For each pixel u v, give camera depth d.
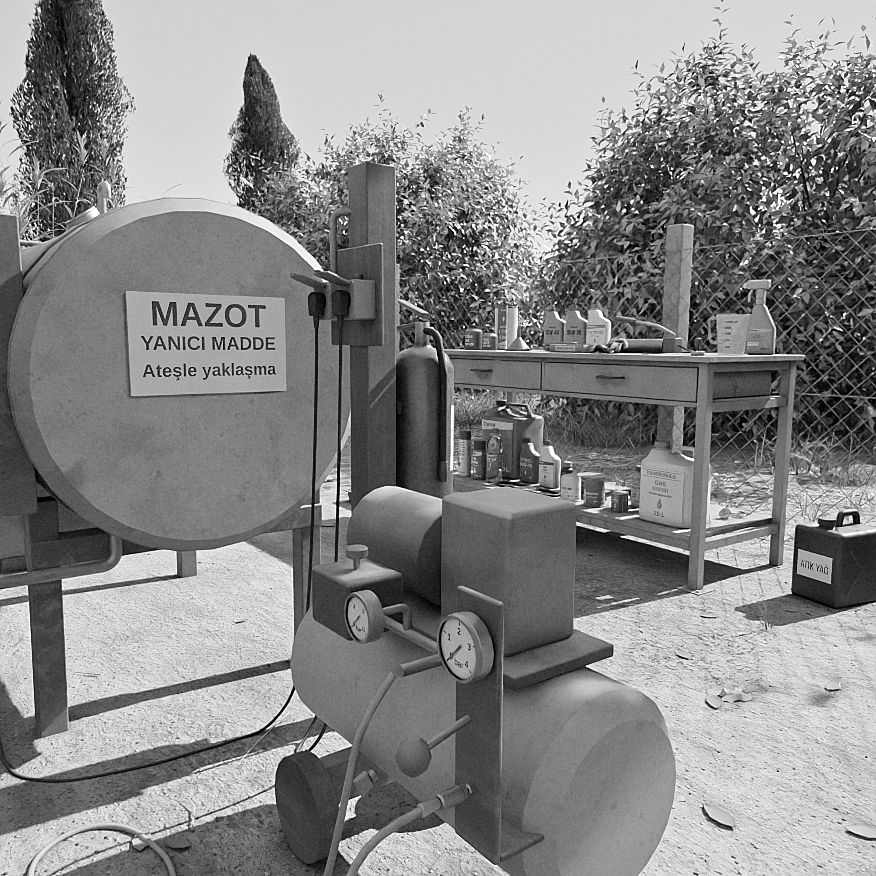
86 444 1.630
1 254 1.547
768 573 3.105
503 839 0.962
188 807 1.545
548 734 1.004
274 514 1.904
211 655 2.268
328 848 1.340
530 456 3.881
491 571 1.110
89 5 13.870
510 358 3.596
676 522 3.001
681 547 2.920
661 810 1.101
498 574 1.098
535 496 1.187
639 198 6.873
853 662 2.267
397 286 5.646
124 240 1.631
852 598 2.721
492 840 0.926
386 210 1.756
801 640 2.424
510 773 1.008
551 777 0.979
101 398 1.638
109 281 1.622
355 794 1.438
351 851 1.416
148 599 2.743
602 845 1.029
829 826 1.506
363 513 1.384
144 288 1.665
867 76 6.305
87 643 2.356
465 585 1.161
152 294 1.675
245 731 1.833
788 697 2.036
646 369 2.982
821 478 5.159
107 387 1.642
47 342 1.566
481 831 0.942
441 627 0.934
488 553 1.112
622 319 3.402
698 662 2.244
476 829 0.950
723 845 1.444
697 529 2.849
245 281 1.795
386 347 1.796
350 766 0.975
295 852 1.403
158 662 2.221
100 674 2.143
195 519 1.787
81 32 13.732
